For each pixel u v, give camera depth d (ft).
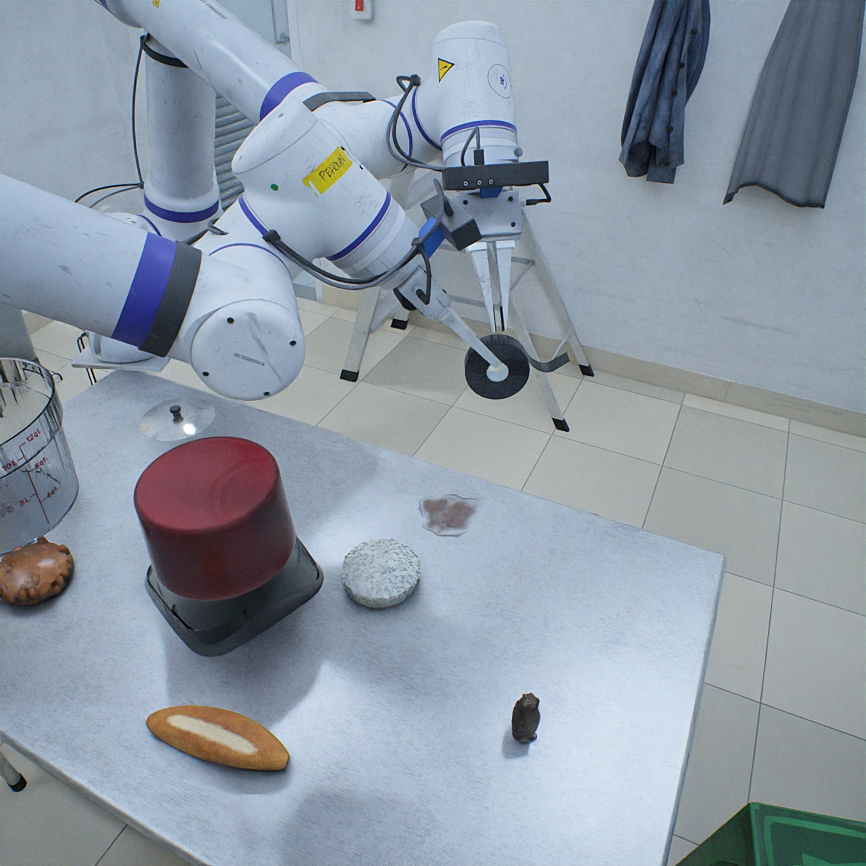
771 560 6.587
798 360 7.996
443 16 7.519
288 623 3.171
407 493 3.880
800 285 7.510
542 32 7.184
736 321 8.065
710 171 7.258
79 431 4.298
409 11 7.643
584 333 9.047
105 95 9.950
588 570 3.445
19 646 3.032
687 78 6.582
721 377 8.550
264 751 2.570
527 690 2.912
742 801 4.765
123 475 3.971
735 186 6.991
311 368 9.220
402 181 7.133
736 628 5.958
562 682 2.943
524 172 2.596
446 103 2.769
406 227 2.404
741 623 6.000
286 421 4.401
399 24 7.776
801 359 7.973
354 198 2.244
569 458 7.785
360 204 2.260
